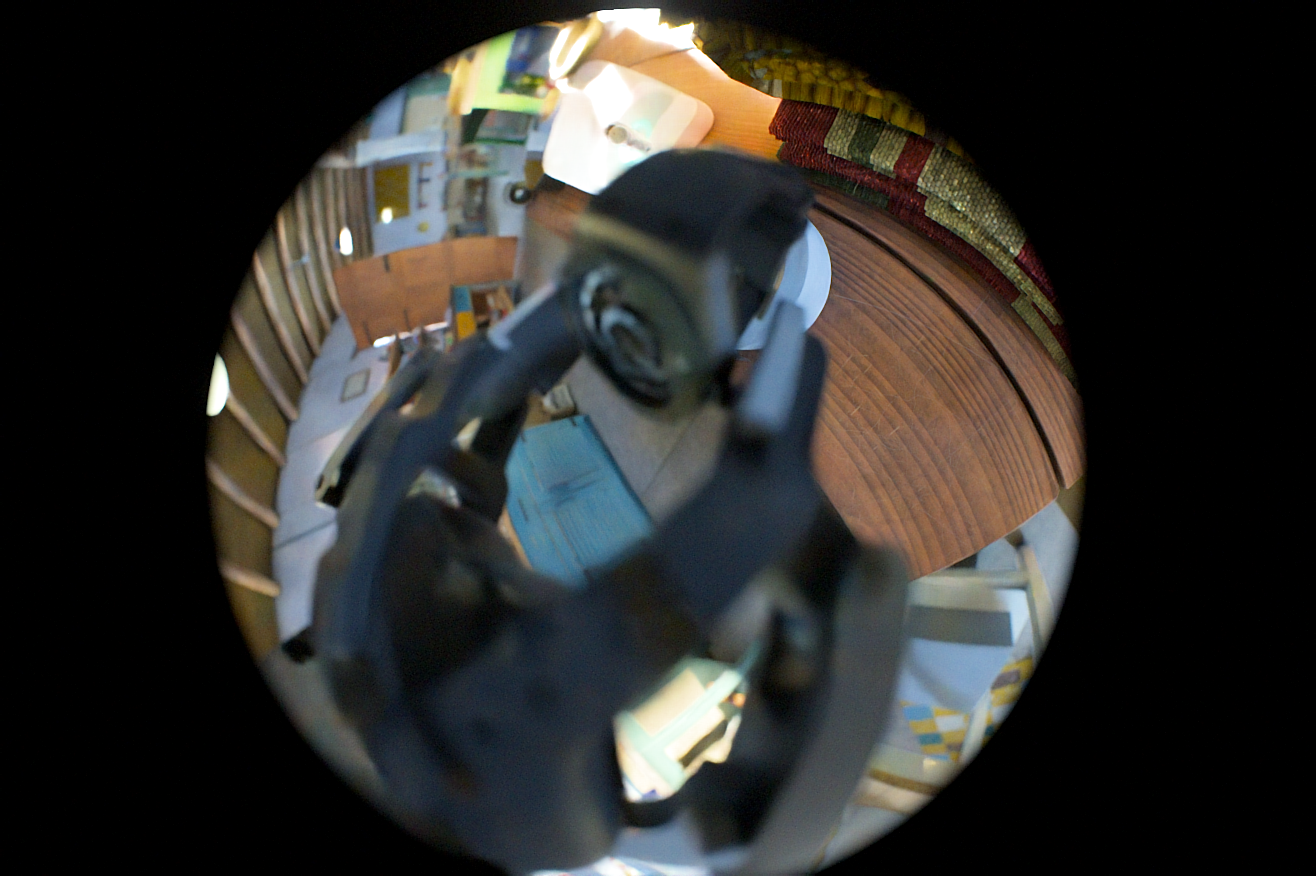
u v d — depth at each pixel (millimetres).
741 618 1065
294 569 618
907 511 110
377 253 2825
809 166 66
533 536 1143
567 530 1221
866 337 107
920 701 214
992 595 166
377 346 1845
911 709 351
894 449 111
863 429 126
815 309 117
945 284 57
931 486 95
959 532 80
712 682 1095
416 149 1110
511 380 54
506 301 1988
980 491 67
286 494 777
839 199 79
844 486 145
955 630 201
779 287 103
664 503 1302
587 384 1598
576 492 1349
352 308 1316
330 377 1413
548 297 51
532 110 345
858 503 139
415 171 1977
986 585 187
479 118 345
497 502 56
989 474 61
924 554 101
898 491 114
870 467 127
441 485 1446
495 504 56
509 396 56
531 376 58
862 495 135
